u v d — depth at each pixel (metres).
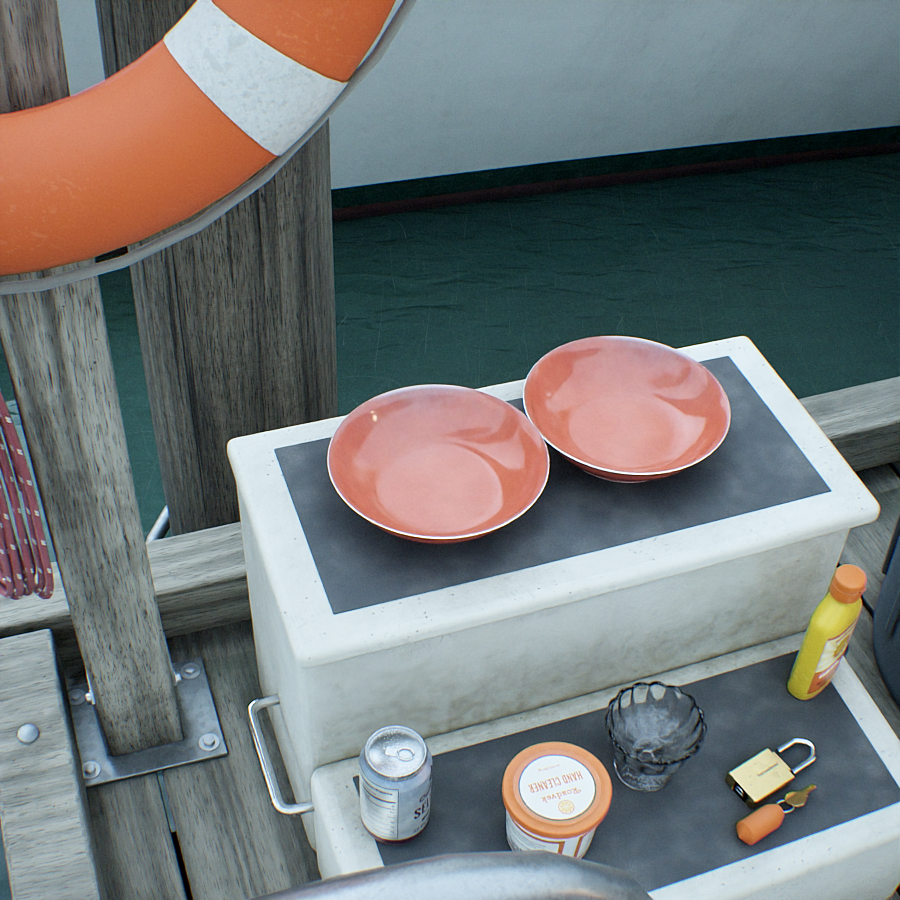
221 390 1.531
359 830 1.211
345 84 0.905
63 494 1.190
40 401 1.111
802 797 1.232
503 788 1.153
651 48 2.722
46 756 1.342
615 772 1.267
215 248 1.394
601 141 3.035
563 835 1.122
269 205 1.379
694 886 1.175
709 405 1.322
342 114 2.682
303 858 1.403
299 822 1.437
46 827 1.278
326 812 1.231
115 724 1.440
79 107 0.856
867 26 2.820
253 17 0.832
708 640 1.365
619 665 1.337
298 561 1.195
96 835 1.411
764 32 2.758
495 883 0.508
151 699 1.431
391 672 1.211
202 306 1.449
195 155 0.878
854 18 2.782
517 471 1.261
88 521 1.223
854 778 1.265
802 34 2.795
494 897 0.506
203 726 1.520
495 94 2.748
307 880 1.383
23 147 0.846
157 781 1.469
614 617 1.275
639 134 3.045
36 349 1.074
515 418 1.280
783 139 3.235
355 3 0.844
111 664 1.370
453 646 1.216
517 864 0.521
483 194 3.168
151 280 1.458
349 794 1.240
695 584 1.285
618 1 2.559
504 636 1.233
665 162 3.215
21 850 1.256
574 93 2.815
